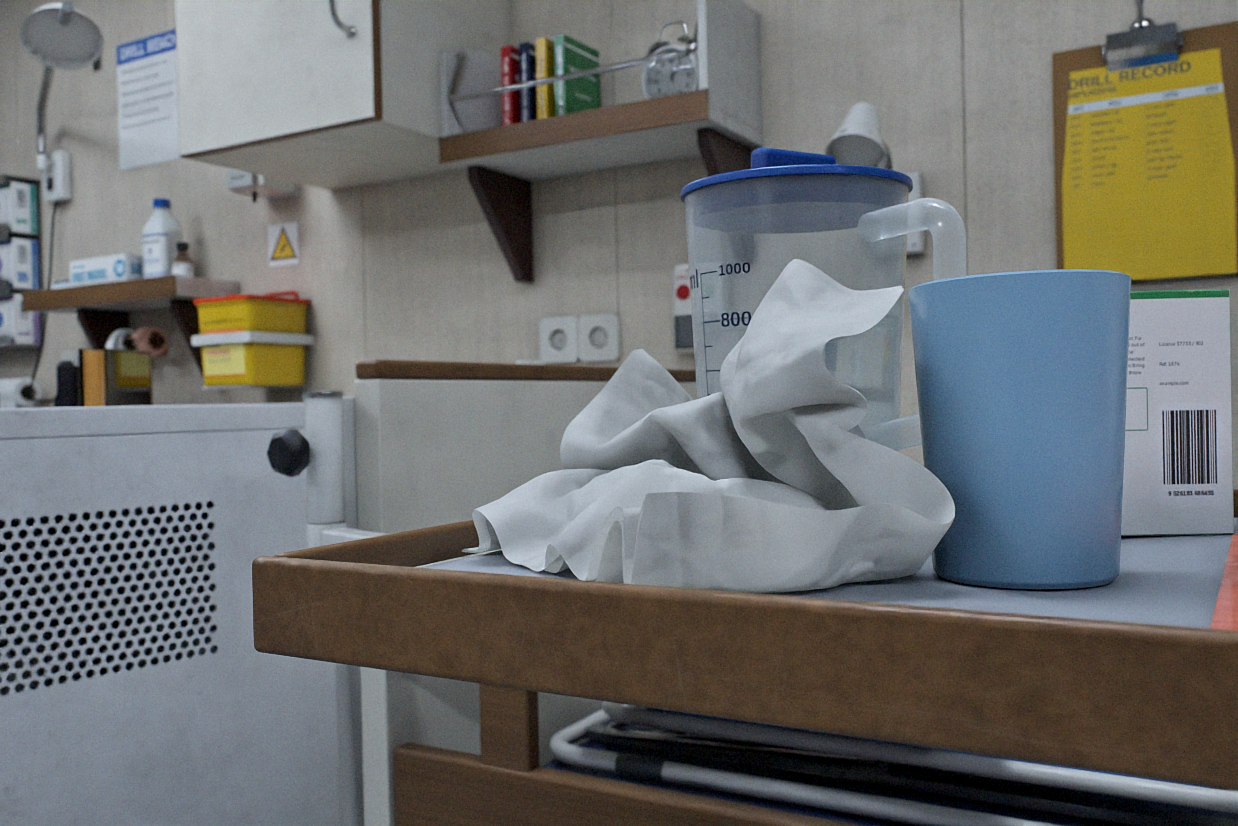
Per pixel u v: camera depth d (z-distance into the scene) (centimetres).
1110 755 23.6
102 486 98.9
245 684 109.4
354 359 219.6
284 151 187.5
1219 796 79.4
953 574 35.5
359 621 34.8
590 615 30.4
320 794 115.8
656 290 184.1
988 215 156.4
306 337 222.9
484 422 106.2
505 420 109.3
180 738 104.2
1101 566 34.0
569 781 84.1
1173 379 45.4
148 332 237.7
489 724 88.0
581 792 83.4
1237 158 139.1
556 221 194.2
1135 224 145.2
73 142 265.6
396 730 94.4
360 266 218.3
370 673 94.1
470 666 32.5
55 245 270.0
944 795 95.2
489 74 190.5
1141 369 45.5
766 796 94.2
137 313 254.2
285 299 218.7
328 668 116.8
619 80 187.1
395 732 94.3
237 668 108.8
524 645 31.5
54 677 95.6
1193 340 45.4
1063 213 149.8
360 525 94.4
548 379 116.5
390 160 196.1
